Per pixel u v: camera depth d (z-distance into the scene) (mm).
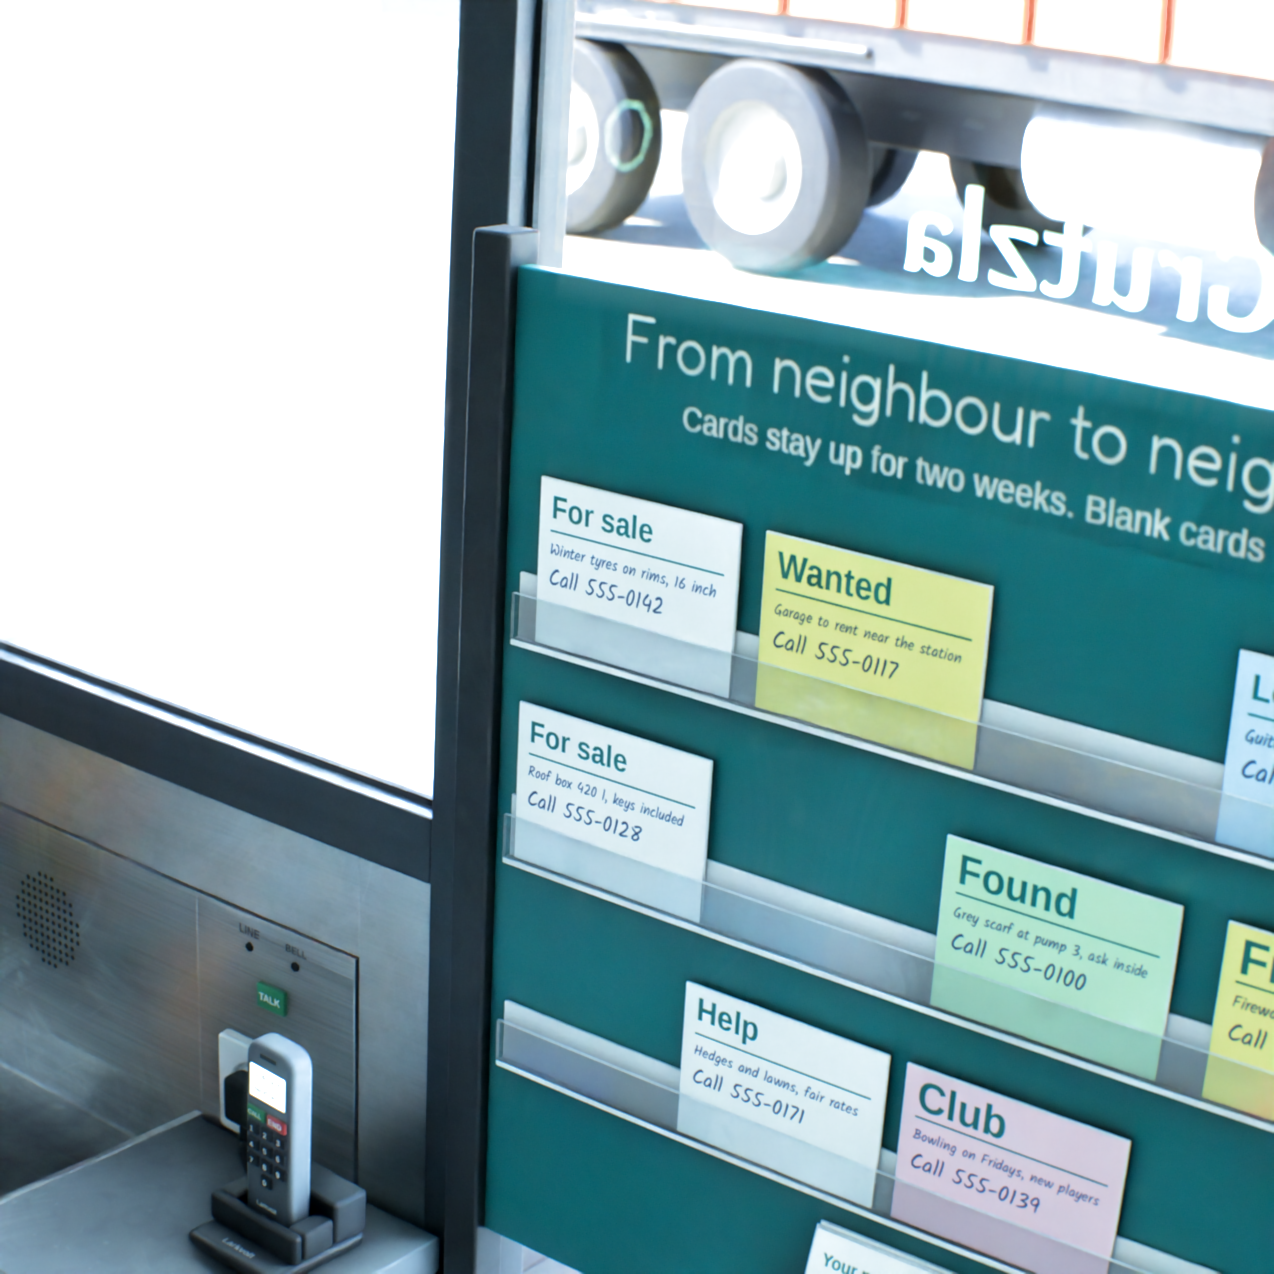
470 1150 1654
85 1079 2150
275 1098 1718
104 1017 2023
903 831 1388
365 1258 1773
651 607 1461
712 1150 1514
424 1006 1773
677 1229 1561
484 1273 1689
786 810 1437
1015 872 1339
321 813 1796
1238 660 1235
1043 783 1320
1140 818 1287
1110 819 1290
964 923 1367
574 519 1484
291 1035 1874
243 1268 1724
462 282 1605
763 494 1401
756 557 1413
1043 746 1316
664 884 1499
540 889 1573
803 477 1382
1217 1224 1307
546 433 1492
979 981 1368
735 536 1412
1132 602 1267
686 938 1505
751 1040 1481
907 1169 1427
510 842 1577
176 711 1905
